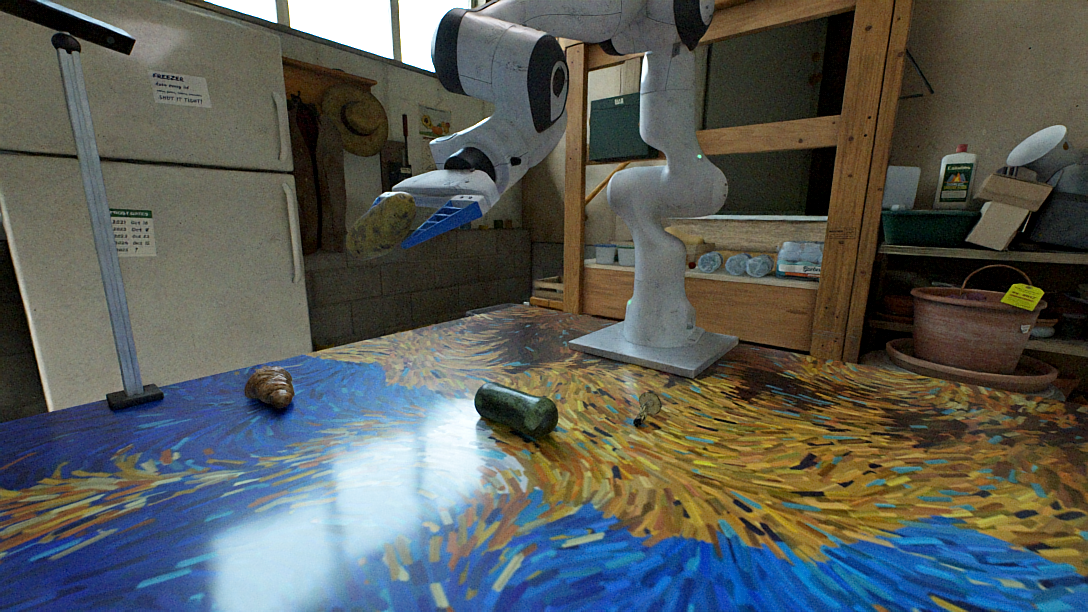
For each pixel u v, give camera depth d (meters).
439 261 3.049
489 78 0.531
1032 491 0.488
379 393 0.736
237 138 1.472
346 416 0.652
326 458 0.540
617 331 1.075
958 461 0.547
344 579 0.362
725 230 2.684
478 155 0.525
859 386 0.787
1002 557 0.392
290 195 1.575
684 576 0.368
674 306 0.941
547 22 0.648
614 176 0.956
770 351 0.987
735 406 0.699
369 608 0.336
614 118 1.701
